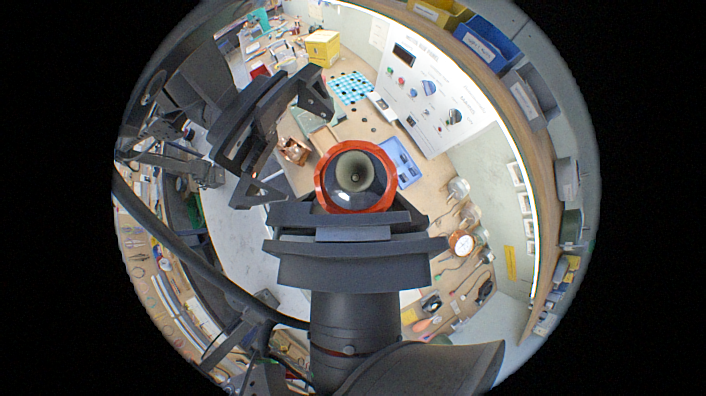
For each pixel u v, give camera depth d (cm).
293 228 8.8
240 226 48.8
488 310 45.4
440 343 39.8
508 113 11.8
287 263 6.8
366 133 58.4
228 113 8.2
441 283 52.3
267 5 98.1
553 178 10.6
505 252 43.8
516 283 35.8
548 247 9.0
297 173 54.8
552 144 12.3
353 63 63.9
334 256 6.7
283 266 6.7
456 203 57.2
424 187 57.1
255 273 46.6
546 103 8.4
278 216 8.3
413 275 6.0
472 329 41.2
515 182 29.7
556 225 9.5
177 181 93.1
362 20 40.1
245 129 9.1
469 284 52.6
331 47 50.7
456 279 52.8
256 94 9.0
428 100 35.2
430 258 8.4
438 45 14.5
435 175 58.1
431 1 9.9
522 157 13.1
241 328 21.3
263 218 50.3
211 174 42.5
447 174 58.6
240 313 99.4
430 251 6.5
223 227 47.9
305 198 10.7
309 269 6.6
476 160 45.6
